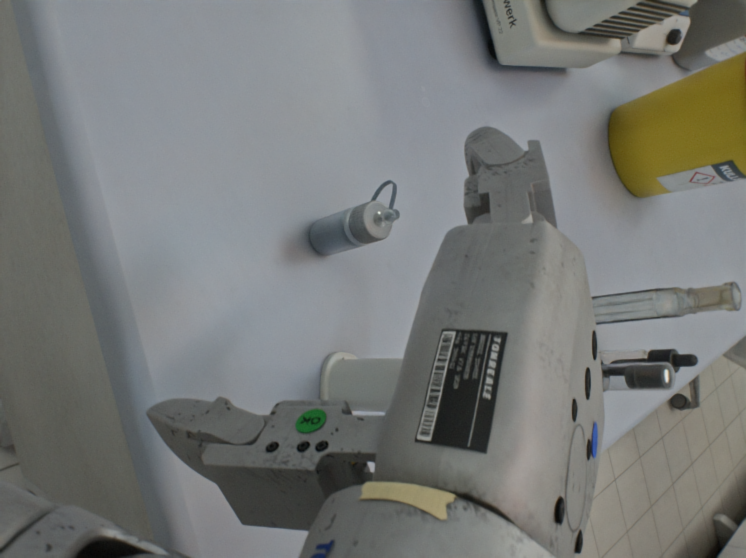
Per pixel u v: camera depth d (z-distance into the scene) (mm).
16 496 120
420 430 125
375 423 153
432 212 468
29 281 557
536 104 581
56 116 311
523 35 502
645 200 699
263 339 361
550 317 134
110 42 326
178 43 352
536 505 117
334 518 113
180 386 325
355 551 102
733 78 558
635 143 635
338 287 402
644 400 636
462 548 100
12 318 665
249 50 382
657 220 711
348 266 409
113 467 472
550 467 122
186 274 336
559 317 137
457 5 524
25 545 107
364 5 452
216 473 159
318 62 417
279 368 365
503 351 126
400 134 458
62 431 591
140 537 125
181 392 325
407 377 135
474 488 114
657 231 708
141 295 319
